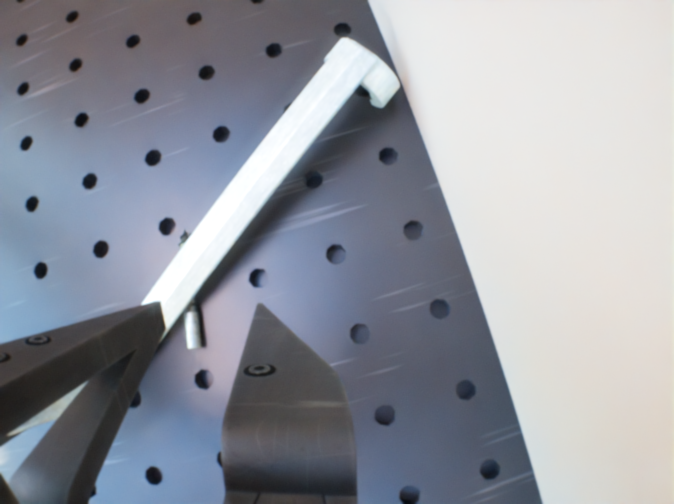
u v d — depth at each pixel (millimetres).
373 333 302
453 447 286
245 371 90
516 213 194
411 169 319
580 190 136
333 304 307
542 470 259
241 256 316
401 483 284
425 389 293
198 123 336
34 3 371
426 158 320
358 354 300
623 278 125
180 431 298
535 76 140
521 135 165
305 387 83
